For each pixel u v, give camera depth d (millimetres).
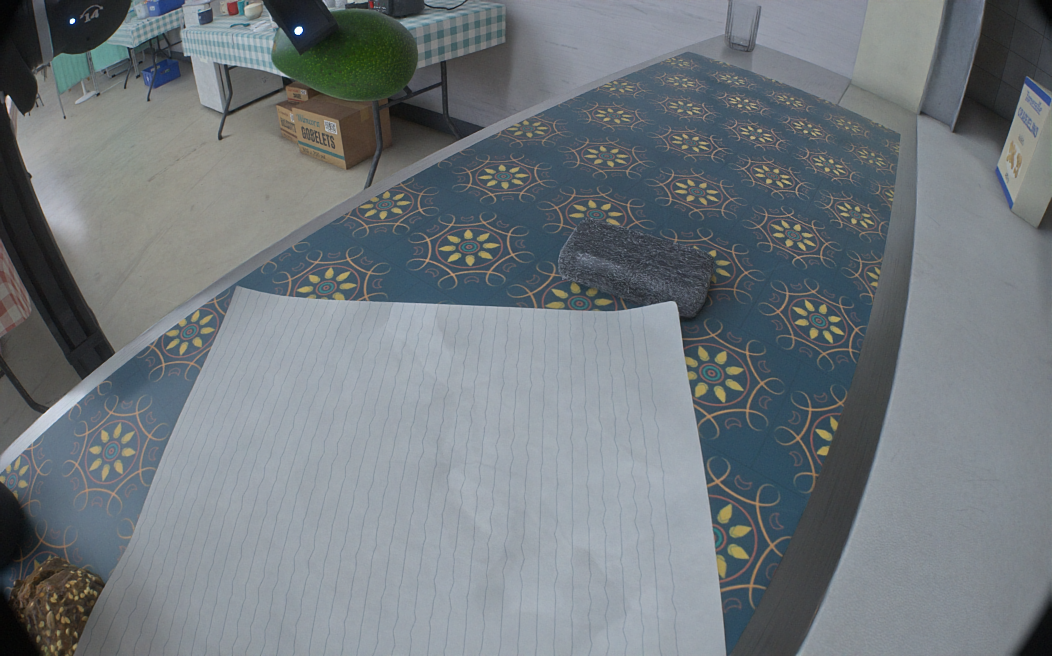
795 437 279
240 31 1877
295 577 214
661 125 576
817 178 512
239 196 2212
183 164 2508
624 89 658
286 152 2520
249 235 1983
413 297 357
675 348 326
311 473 257
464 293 361
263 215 2088
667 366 317
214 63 2704
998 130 869
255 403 287
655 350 326
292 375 304
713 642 197
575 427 285
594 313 349
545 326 340
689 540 236
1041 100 438
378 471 261
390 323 338
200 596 197
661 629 203
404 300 355
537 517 246
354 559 225
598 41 1833
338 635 196
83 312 472
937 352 329
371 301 353
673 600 214
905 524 231
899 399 297
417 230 413
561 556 231
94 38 350
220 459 257
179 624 183
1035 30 772
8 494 192
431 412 290
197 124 2941
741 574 222
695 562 227
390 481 257
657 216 436
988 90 1006
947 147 673
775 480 259
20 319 793
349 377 305
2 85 261
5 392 1287
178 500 234
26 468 225
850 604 202
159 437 262
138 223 2084
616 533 240
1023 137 510
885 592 204
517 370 313
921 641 178
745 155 535
